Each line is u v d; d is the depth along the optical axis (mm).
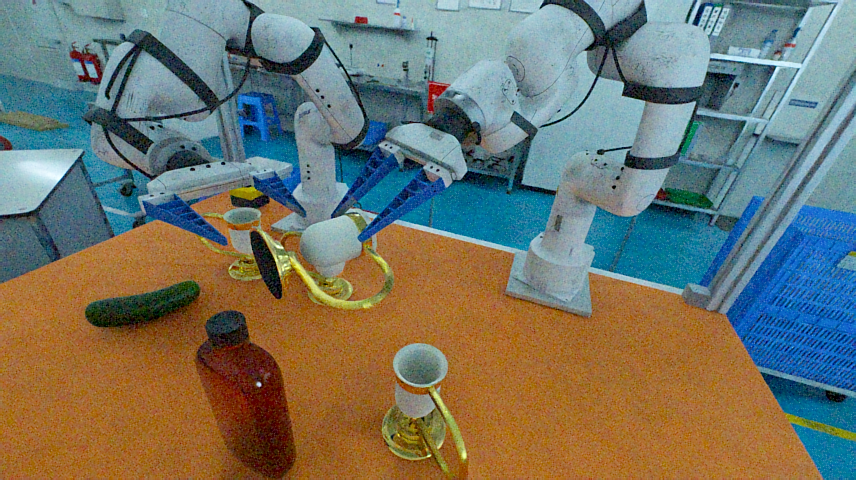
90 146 3409
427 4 3483
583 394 551
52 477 385
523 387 550
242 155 1007
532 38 456
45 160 917
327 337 595
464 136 473
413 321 650
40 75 5480
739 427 529
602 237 2878
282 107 4501
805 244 1327
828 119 572
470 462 444
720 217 3510
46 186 798
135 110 471
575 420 510
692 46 443
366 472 422
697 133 1735
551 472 444
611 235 2927
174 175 470
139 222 2221
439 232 959
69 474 389
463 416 497
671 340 679
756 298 1474
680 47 445
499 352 607
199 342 559
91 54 4880
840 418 1573
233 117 949
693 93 469
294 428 458
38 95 4794
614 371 597
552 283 727
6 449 403
